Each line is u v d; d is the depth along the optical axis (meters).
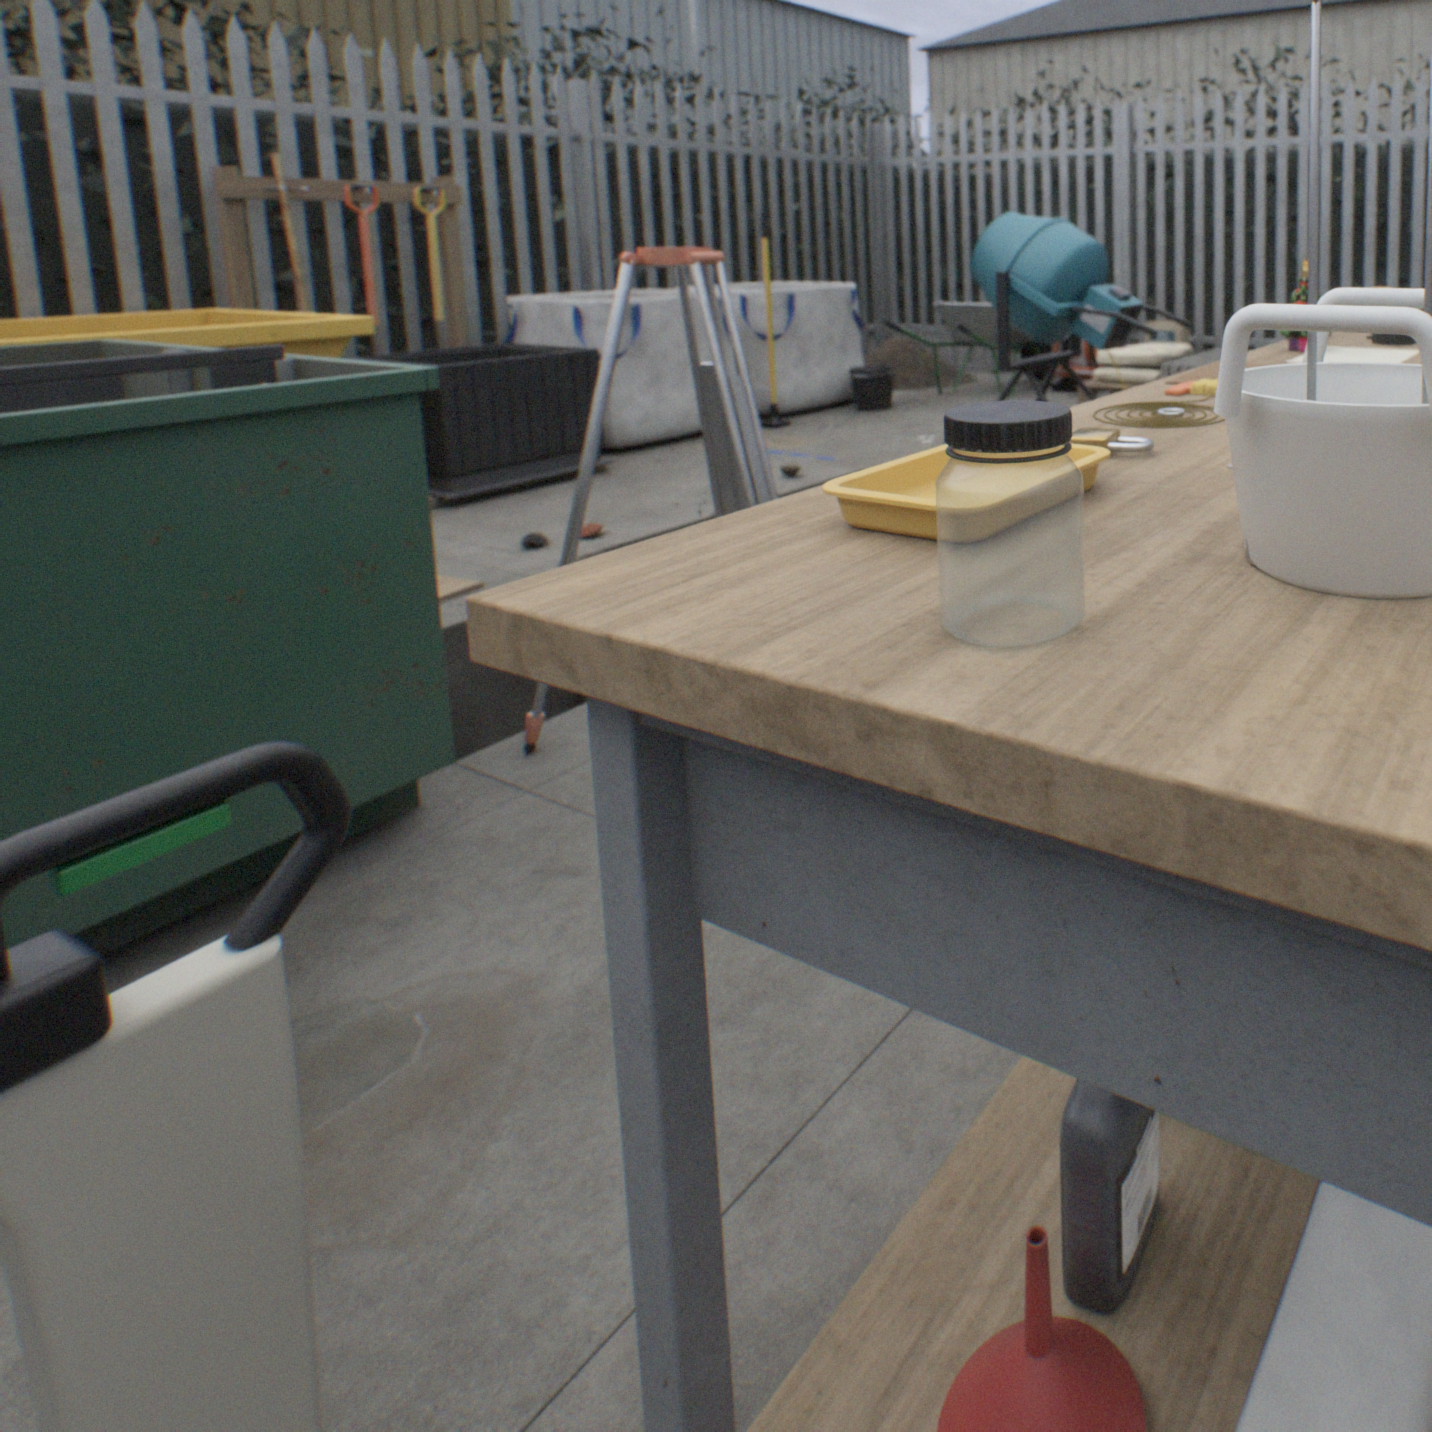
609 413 4.990
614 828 0.588
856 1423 0.726
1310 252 0.603
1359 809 0.344
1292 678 0.447
